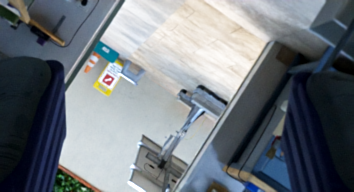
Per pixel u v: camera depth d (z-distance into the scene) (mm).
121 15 7280
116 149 10781
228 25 5066
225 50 5867
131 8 6627
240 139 4652
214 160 4633
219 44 5796
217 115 8293
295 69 4457
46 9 4554
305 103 110
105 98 10782
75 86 10744
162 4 5708
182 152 10873
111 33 8862
